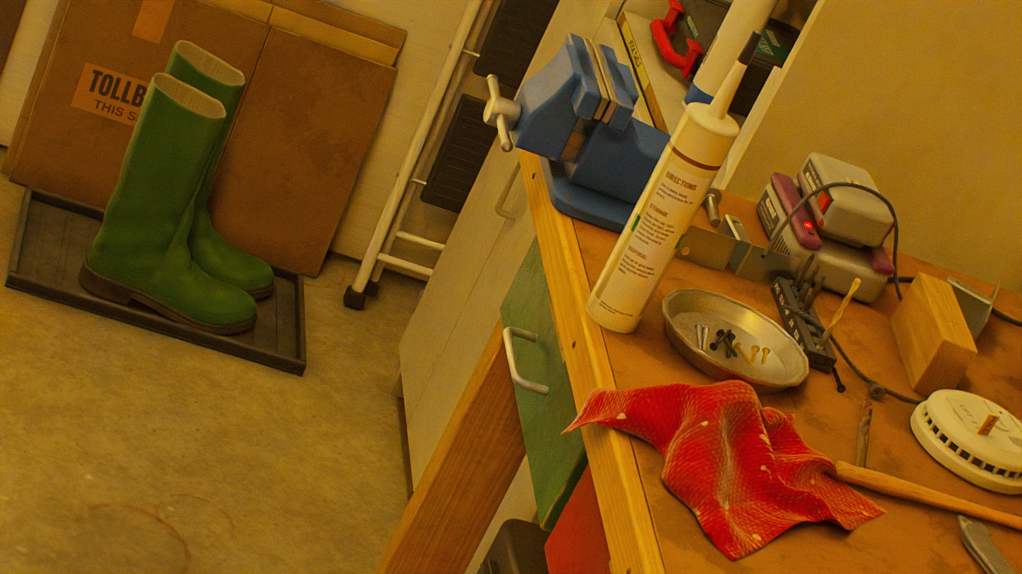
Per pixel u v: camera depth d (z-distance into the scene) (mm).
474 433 2342
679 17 2847
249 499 3051
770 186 2254
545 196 2112
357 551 3052
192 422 3158
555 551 1868
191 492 3007
